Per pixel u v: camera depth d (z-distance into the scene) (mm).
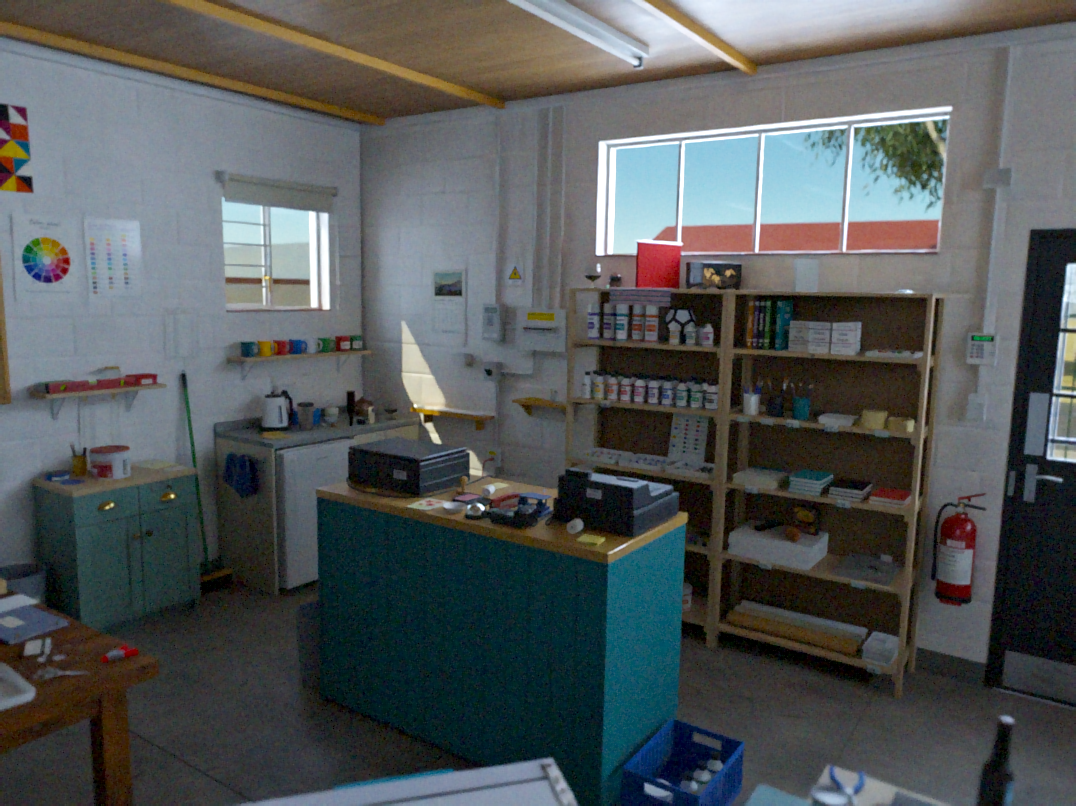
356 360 5813
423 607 3122
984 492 3694
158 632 4208
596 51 3838
